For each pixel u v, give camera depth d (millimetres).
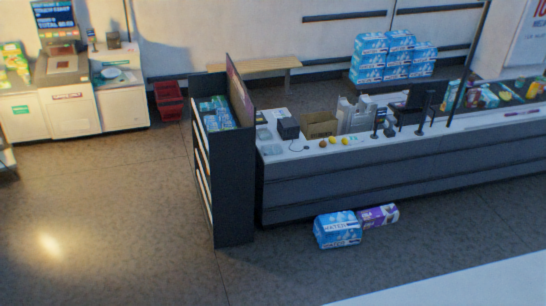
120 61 5237
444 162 4479
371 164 4167
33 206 4476
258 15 5763
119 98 5124
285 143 4006
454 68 7108
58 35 5050
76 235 4214
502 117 4474
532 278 731
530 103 4702
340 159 4038
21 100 4836
